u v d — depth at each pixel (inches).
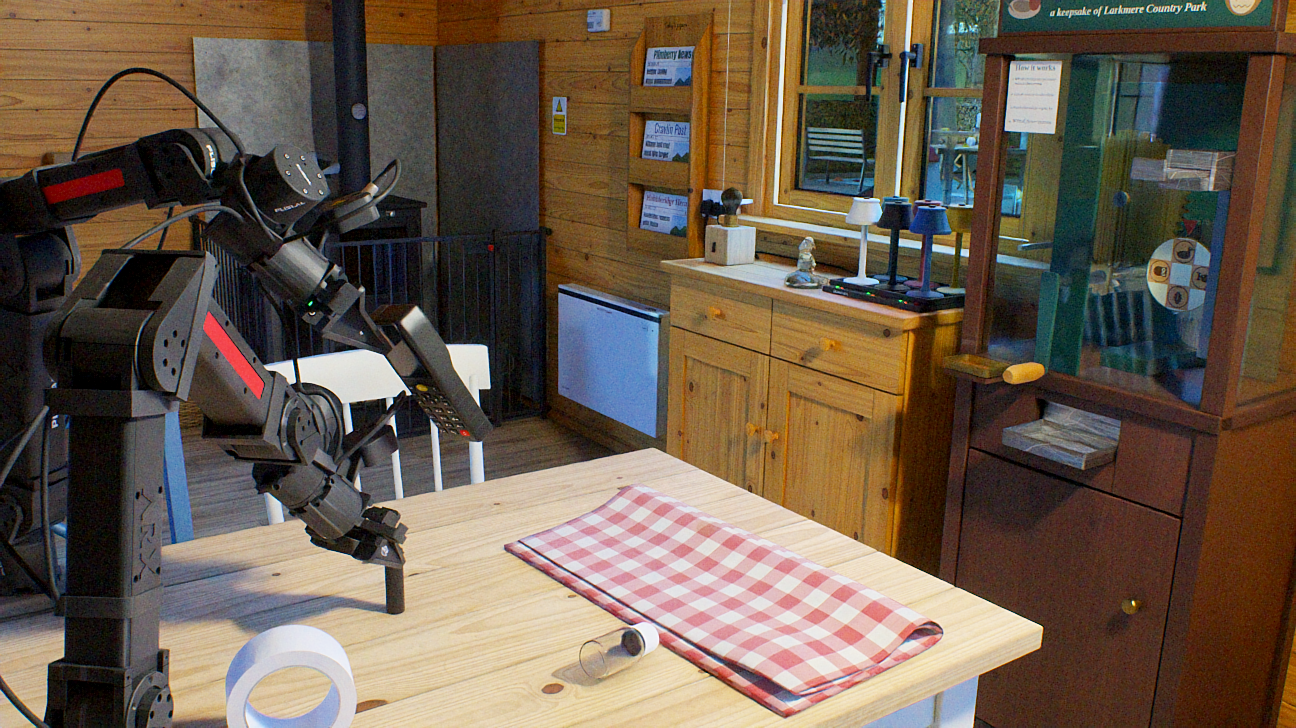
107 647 30.34
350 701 37.38
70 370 30.01
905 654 45.05
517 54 171.23
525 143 172.54
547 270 173.90
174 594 49.22
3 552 46.55
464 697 41.51
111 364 29.95
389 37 191.43
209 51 174.17
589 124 158.63
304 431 40.60
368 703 40.89
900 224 97.69
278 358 191.24
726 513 60.34
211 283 32.63
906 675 43.76
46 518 29.93
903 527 99.44
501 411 173.39
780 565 50.18
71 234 44.99
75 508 30.33
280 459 41.18
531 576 52.00
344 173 172.86
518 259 179.10
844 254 118.62
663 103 138.71
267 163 38.45
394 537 43.13
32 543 46.88
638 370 149.09
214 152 39.54
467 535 56.62
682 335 120.26
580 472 66.30
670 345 122.36
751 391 111.63
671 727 39.85
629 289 155.28
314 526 43.76
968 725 49.44
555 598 49.79
